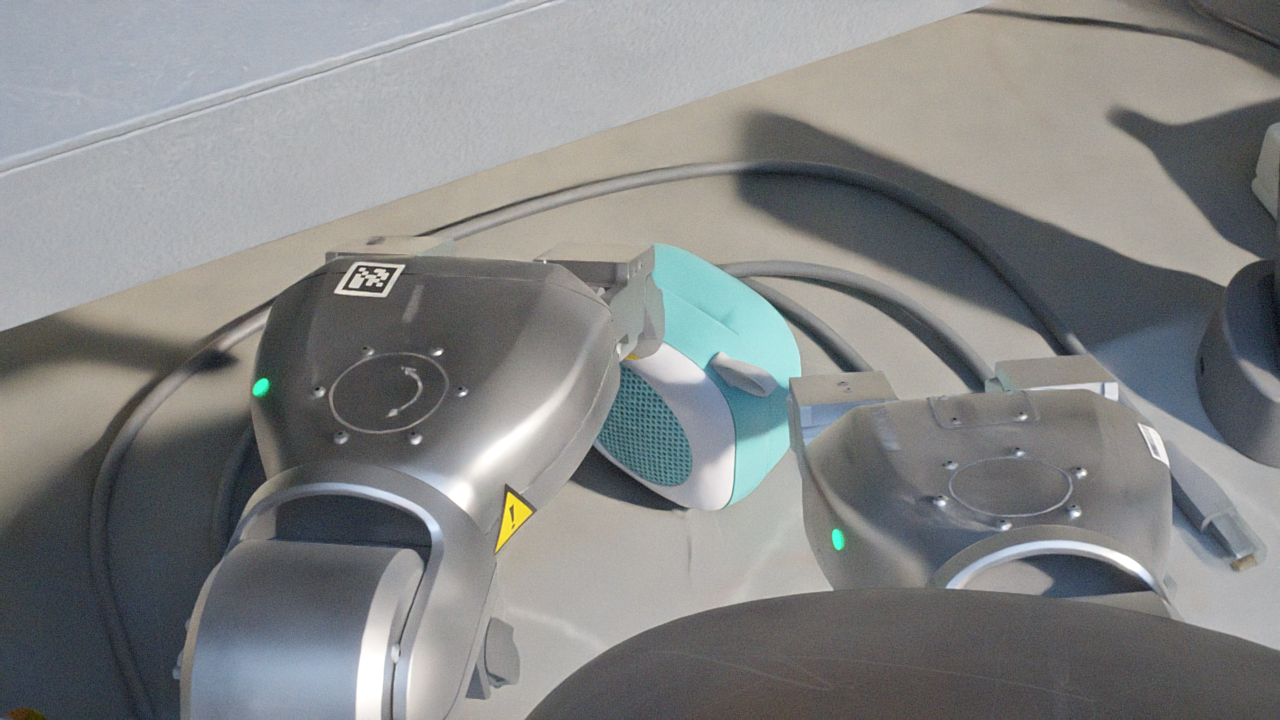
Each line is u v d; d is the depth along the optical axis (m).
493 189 0.820
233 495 0.725
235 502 0.723
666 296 0.678
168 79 0.292
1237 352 0.720
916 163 0.827
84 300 0.305
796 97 0.852
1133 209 0.809
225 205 0.304
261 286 0.788
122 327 0.776
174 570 0.705
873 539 0.485
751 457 0.687
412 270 0.534
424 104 0.307
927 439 0.511
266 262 0.796
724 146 0.834
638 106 0.327
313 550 0.457
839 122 0.842
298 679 0.434
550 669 0.678
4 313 0.300
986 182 0.819
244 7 0.302
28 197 0.288
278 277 0.791
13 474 0.732
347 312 0.523
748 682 0.175
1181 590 0.695
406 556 0.457
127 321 0.778
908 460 0.502
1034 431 0.511
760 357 0.668
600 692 0.186
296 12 0.301
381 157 0.311
